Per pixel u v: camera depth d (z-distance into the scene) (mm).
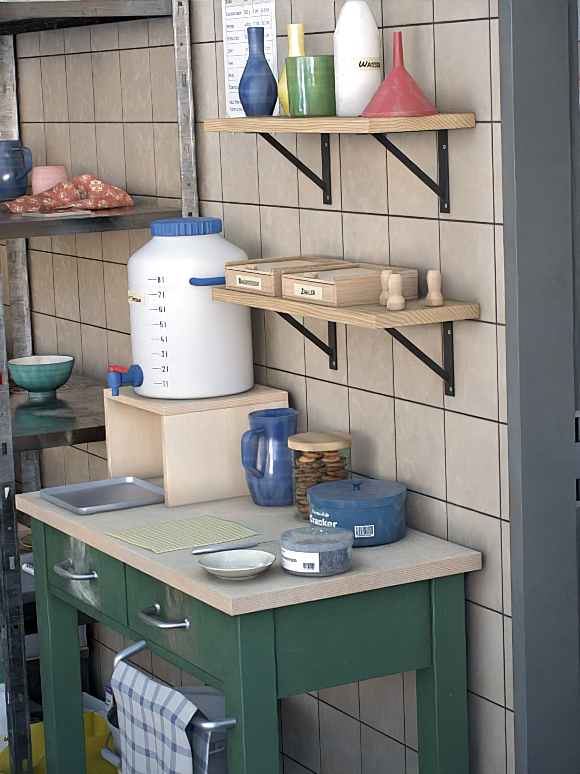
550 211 2834
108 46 4042
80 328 4360
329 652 2882
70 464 4509
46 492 3504
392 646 2936
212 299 3300
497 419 2906
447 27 2907
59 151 4352
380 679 3313
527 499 2878
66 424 3711
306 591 2816
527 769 2941
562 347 2875
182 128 3683
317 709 3535
